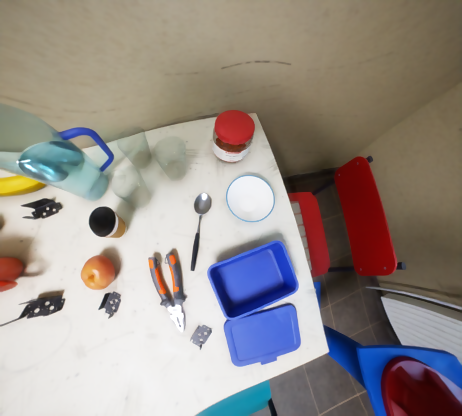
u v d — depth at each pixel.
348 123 0.780
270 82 0.477
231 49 0.353
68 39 0.294
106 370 0.365
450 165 0.760
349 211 0.641
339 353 0.577
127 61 0.323
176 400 0.369
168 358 0.387
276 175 0.541
